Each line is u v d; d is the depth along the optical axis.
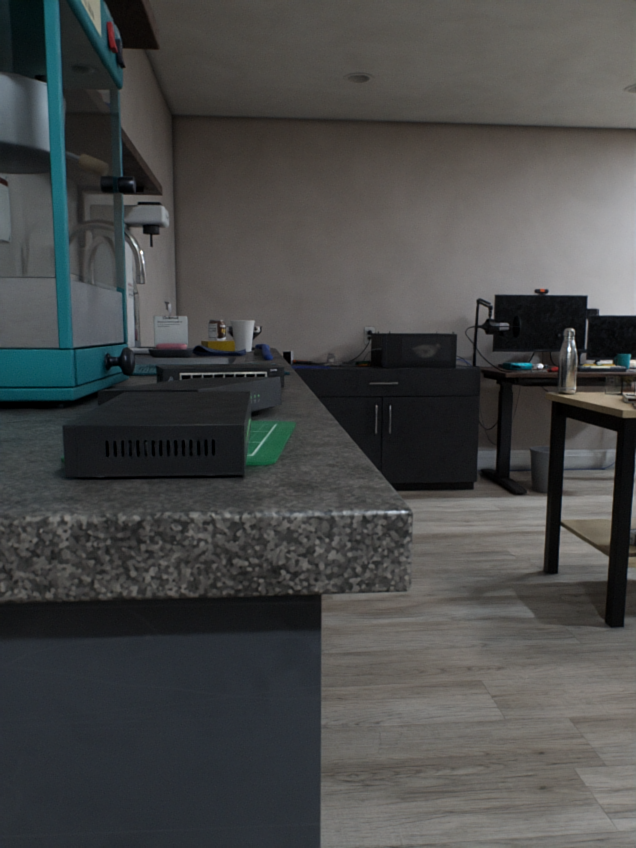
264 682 0.335
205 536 0.302
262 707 0.337
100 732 0.331
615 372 4.105
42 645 0.323
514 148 4.584
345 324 4.650
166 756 0.336
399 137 4.512
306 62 3.502
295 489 0.346
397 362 4.119
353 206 4.548
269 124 4.433
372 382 4.031
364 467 0.401
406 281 4.645
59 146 0.648
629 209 4.706
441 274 4.658
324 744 1.643
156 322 2.330
